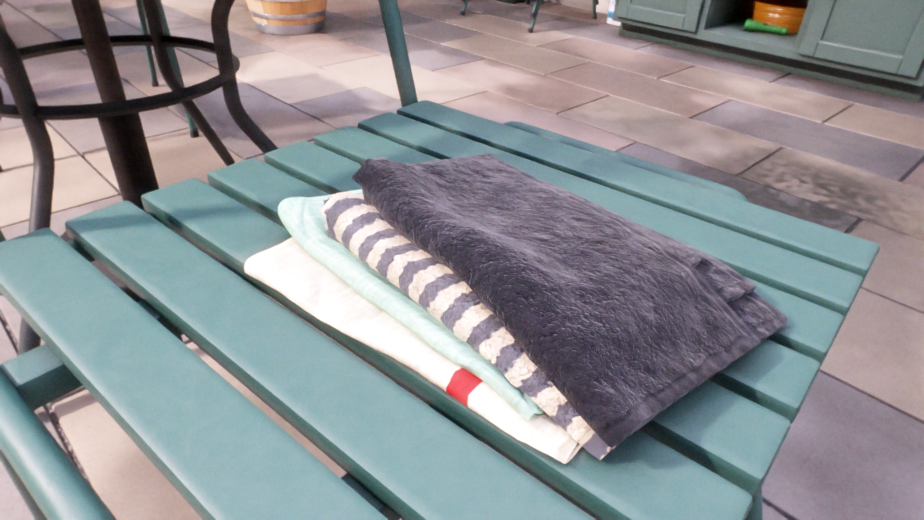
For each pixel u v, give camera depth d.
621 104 2.019
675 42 2.695
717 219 0.423
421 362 0.279
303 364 0.288
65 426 0.822
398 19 0.584
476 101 2.001
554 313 0.264
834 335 0.320
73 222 0.391
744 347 0.289
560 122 1.859
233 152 1.613
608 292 0.283
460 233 0.296
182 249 0.368
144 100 0.845
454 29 2.861
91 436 0.809
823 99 2.130
